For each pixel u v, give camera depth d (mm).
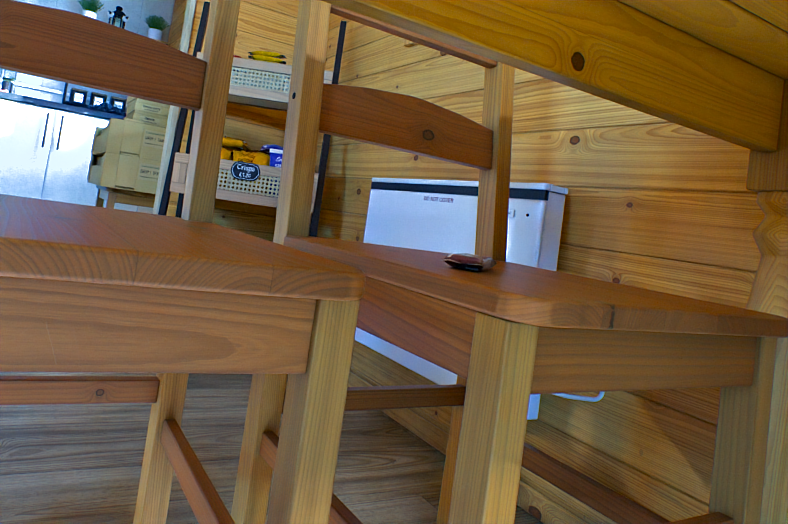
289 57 2140
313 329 379
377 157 1645
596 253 975
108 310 320
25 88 3900
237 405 1320
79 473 910
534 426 1031
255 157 1737
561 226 1009
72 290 311
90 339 315
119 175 2247
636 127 945
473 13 424
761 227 640
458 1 417
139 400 698
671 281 856
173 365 337
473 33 424
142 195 2363
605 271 954
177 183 1659
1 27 633
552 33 463
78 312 312
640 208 917
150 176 2302
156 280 310
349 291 367
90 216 506
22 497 819
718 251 805
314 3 761
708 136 841
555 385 421
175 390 704
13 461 915
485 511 383
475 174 1272
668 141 893
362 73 1798
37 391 645
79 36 672
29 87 3896
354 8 391
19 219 378
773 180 629
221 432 1154
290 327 372
